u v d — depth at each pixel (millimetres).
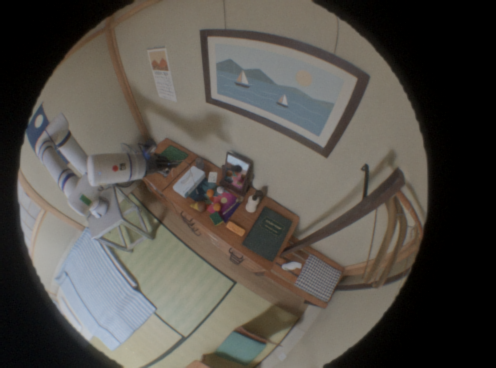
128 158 454
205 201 1082
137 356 835
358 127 399
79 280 1207
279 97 527
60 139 542
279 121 611
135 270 1477
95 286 1218
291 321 1168
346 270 1058
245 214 1032
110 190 1222
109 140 1354
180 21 436
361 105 337
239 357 927
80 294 1101
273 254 877
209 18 384
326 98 408
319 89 402
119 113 1288
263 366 795
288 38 317
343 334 466
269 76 482
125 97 1229
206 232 1217
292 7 204
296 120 555
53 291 860
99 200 1043
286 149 713
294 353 710
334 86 357
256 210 1045
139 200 1935
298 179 799
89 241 1504
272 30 332
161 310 1262
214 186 1142
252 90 575
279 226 966
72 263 1299
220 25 399
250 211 1018
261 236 938
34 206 719
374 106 299
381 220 536
